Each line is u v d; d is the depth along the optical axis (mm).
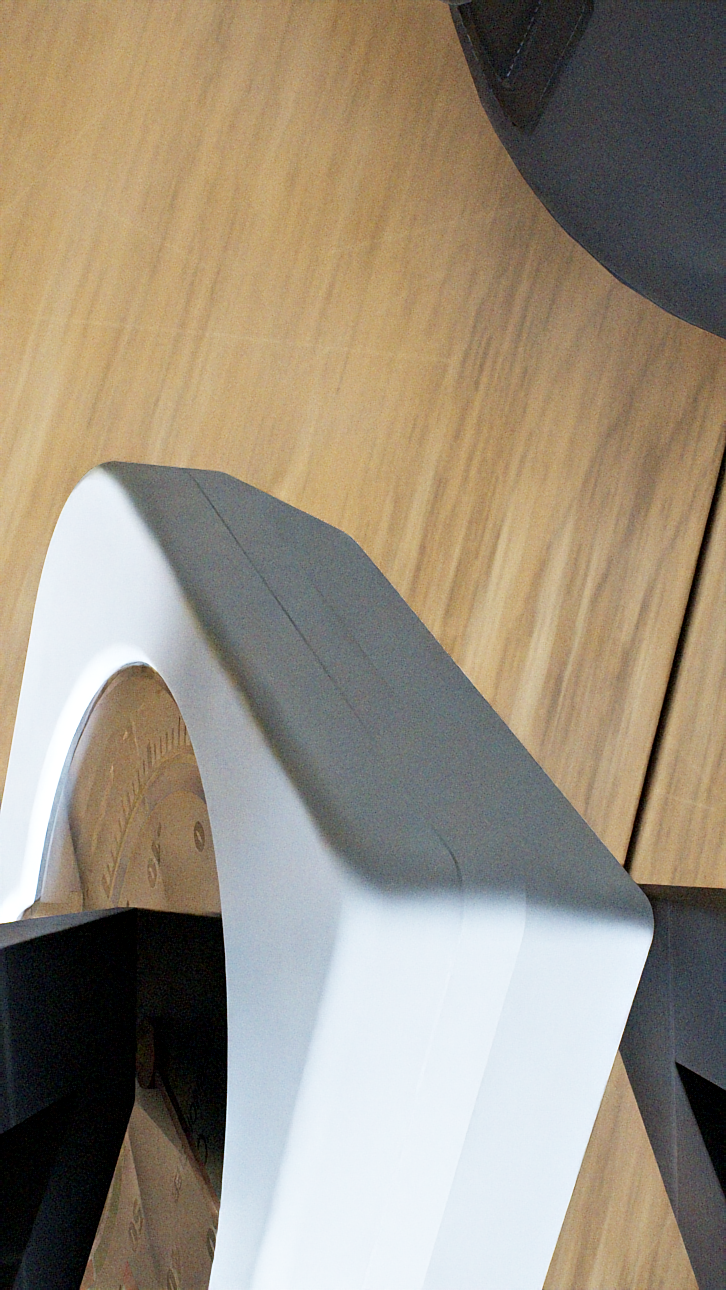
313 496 432
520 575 435
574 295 446
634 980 110
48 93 436
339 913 99
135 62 440
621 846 430
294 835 106
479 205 446
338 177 442
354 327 438
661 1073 123
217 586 128
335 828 102
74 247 432
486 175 447
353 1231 107
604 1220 418
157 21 442
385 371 438
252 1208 108
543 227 447
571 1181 115
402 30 449
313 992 102
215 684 120
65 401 427
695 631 439
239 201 439
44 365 428
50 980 115
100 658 145
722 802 434
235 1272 110
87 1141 122
